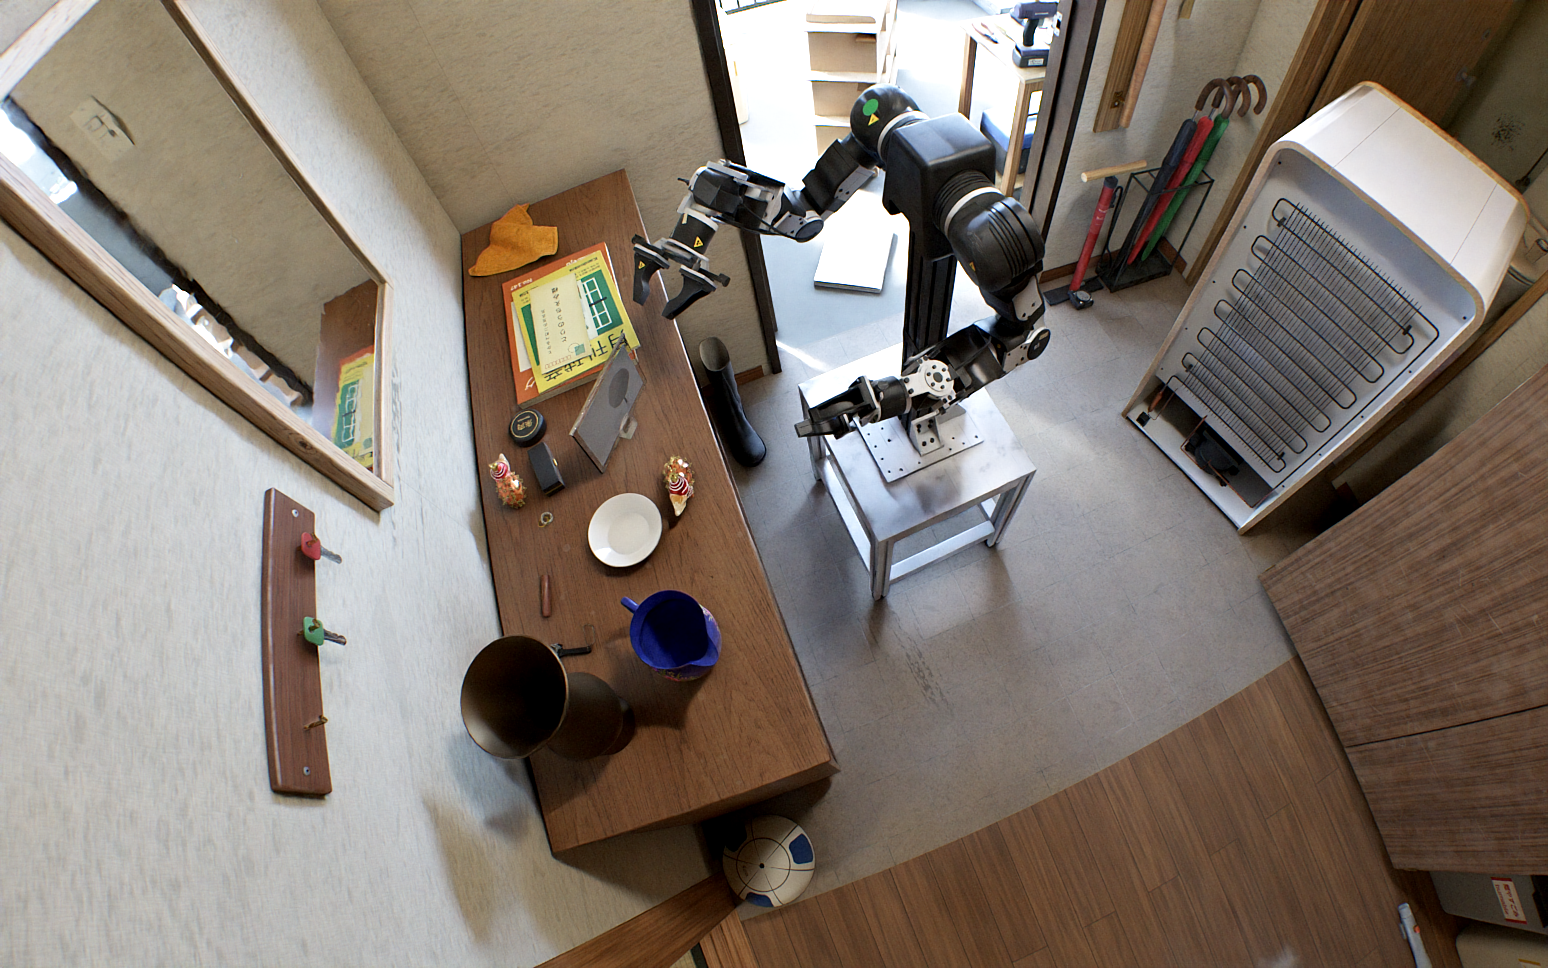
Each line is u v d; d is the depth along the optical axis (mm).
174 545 360
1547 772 790
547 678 657
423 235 1063
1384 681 1247
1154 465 1915
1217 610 1708
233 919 289
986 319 966
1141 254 2246
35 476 248
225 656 380
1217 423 1685
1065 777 1575
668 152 1324
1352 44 1234
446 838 568
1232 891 1385
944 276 1028
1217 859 1428
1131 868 1454
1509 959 967
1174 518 1837
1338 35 1229
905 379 864
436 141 1081
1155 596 1747
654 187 1392
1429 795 1130
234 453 455
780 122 2771
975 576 1827
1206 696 1613
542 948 636
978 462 1451
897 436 1484
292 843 372
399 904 455
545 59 1035
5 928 148
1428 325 968
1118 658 1688
